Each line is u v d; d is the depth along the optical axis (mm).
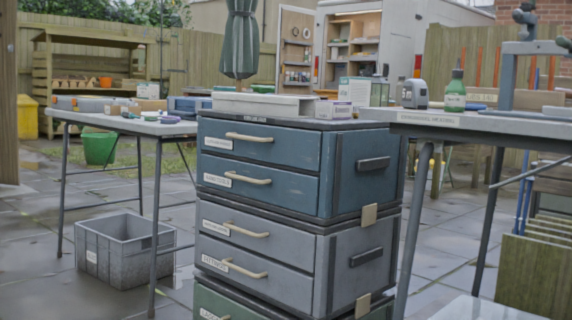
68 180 4277
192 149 6483
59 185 4050
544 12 6942
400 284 1097
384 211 1459
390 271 1525
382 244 1474
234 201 1491
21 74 7113
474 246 2928
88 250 2246
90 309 1922
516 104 1102
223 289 1554
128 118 1944
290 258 1334
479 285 1461
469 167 6044
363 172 1346
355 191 1330
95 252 2208
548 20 6917
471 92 1172
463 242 2997
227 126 1474
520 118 886
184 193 3964
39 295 2016
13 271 2246
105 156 5063
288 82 7584
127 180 4372
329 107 1313
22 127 6621
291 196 1314
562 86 1735
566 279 1645
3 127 3829
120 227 2494
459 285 2324
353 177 1314
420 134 1032
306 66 7948
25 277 2189
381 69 6280
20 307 1895
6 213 3175
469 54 6043
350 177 1304
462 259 2689
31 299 1973
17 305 1910
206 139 1547
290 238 1328
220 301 1563
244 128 1422
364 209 1359
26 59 7131
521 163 5655
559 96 1044
